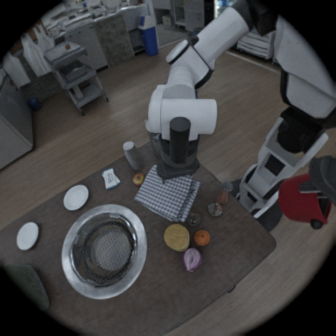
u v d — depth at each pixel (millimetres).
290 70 346
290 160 600
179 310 516
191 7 3331
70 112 2674
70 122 2503
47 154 2166
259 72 2522
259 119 1924
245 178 880
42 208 839
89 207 802
